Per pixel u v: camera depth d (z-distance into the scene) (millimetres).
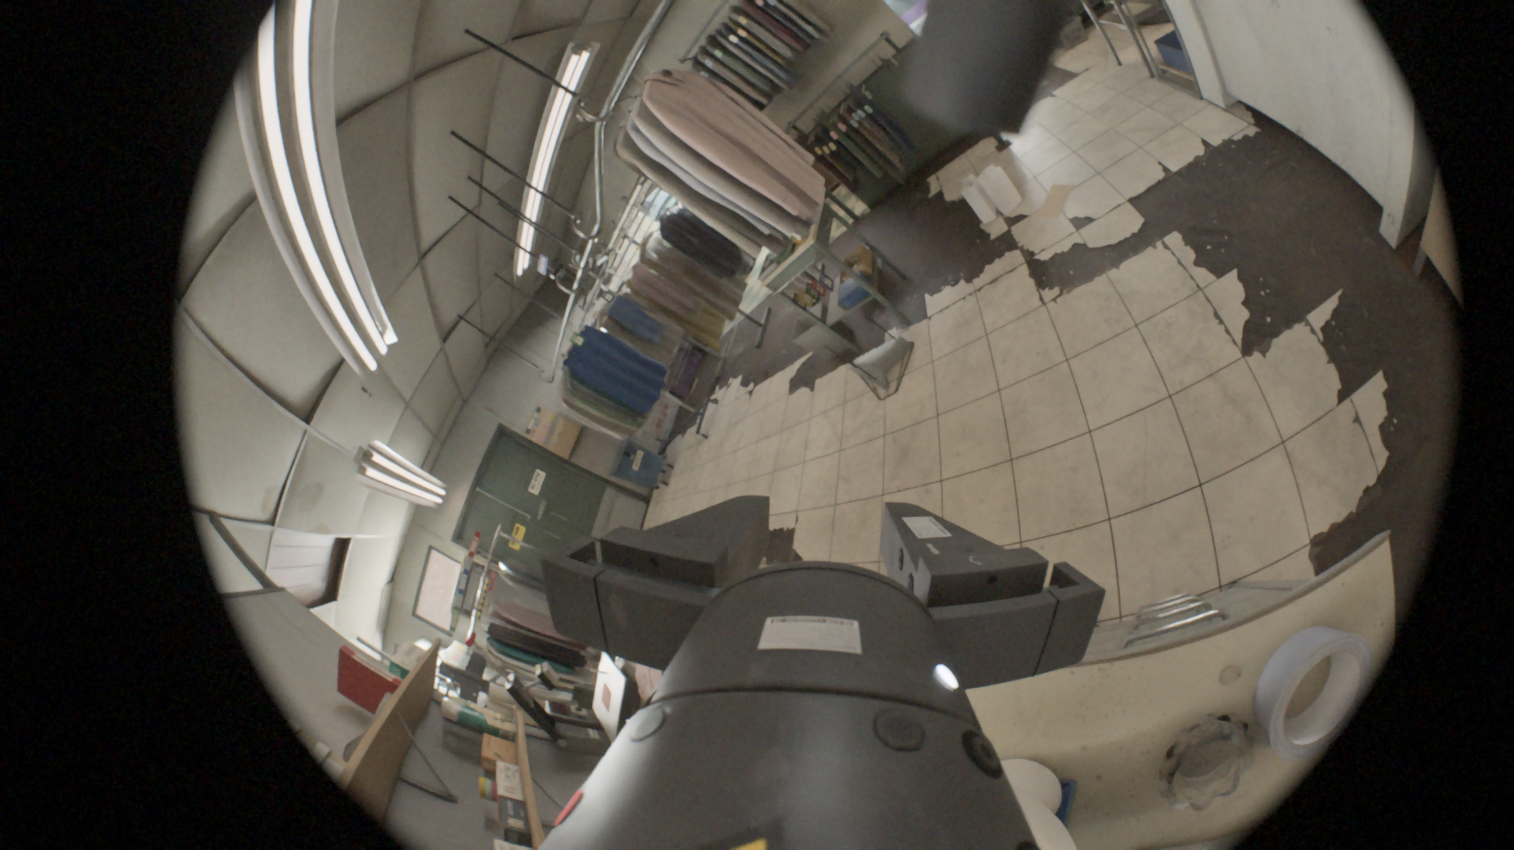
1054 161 1800
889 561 130
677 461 4212
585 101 967
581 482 3845
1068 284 1414
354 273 583
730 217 1147
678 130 864
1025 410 1319
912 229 2747
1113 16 1222
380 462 1038
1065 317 1354
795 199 1092
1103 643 382
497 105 1184
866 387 2202
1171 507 696
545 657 1432
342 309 564
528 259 2848
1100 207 1402
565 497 3612
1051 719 191
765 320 4140
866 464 1864
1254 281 659
